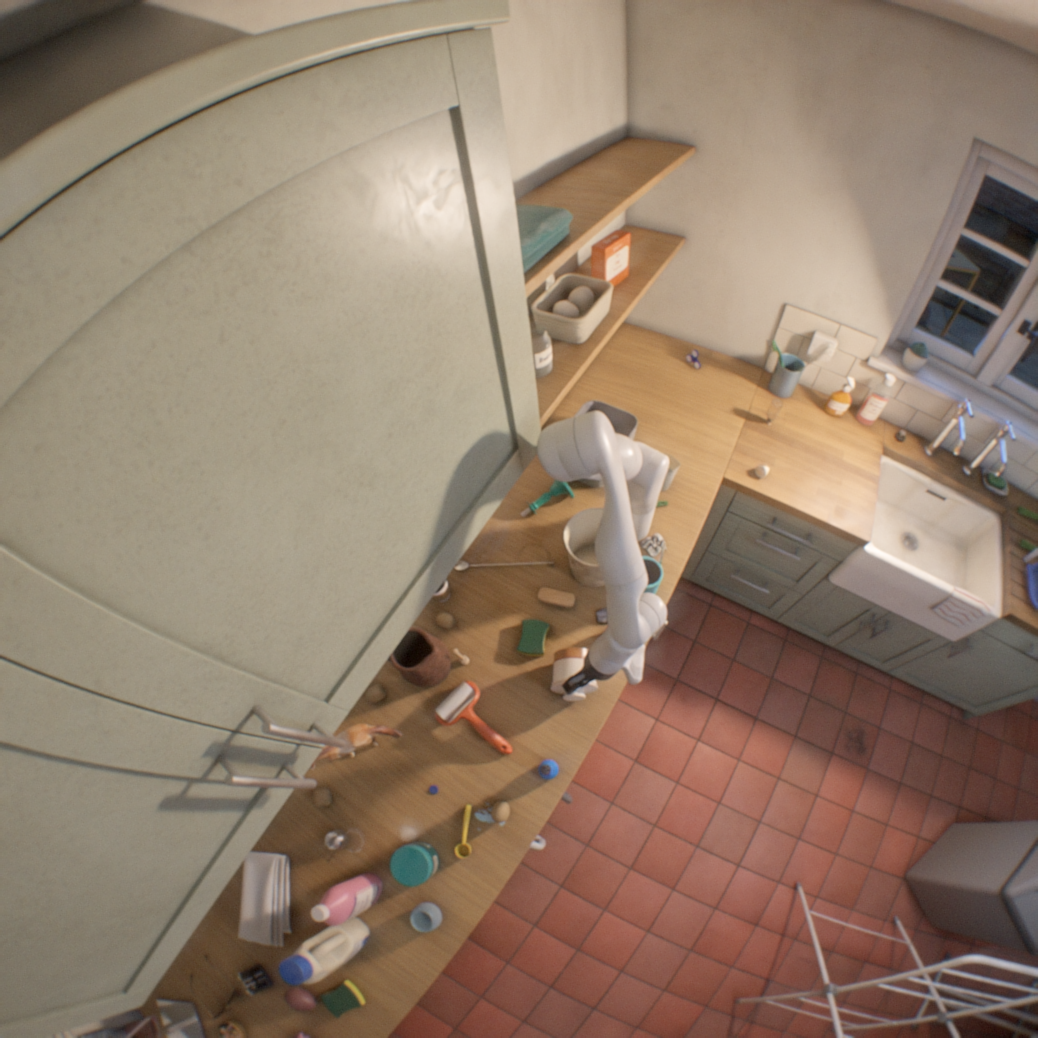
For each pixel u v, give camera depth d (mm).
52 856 211
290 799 951
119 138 130
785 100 837
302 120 216
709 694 1796
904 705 1594
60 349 168
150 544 263
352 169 274
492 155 374
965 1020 669
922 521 1401
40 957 182
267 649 407
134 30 217
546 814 900
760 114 907
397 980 696
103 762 253
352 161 270
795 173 987
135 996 298
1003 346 980
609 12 787
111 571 240
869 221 958
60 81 193
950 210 830
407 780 968
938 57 503
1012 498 1135
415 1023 1131
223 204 207
